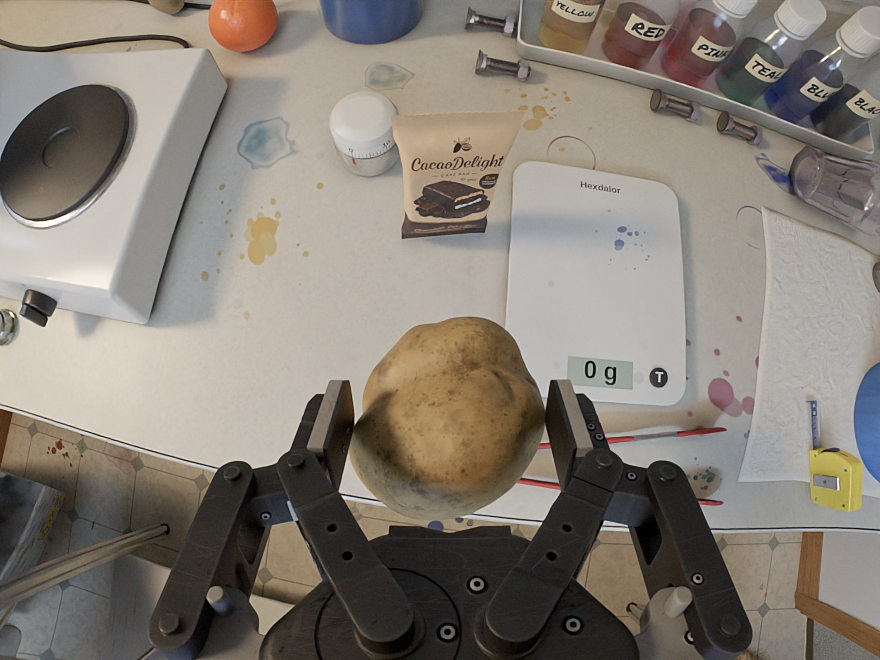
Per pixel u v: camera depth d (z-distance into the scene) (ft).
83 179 1.079
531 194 1.351
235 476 0.397
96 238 1.077
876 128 1.603
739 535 4.027
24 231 1.074
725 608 0.274
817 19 1.115
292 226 1.362
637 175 1.451
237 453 1.216
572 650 0.267
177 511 3.884
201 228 1.351
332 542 0.329
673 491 0.378
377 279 1.337
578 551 0.318
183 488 3.935
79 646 3.508
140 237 1.134
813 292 1.396
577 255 1.316
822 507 1.236
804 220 1.462
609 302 1.290
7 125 1.150
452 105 1.476
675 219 1.358
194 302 1.301
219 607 0.295
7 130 1.146
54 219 1.071
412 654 0.270
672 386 1.246
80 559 2.518
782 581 3.920
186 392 1.244
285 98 1.462
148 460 3.969
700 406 1.296
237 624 0.299
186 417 1.229
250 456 1.216
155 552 3.779
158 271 1.256
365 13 1.365
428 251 1.361
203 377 1.256
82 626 3.551
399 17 1.429
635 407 1.288
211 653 0.276
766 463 1.260
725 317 1.360
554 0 1.320
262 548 0.413
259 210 1.369
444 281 1.344
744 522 1.222
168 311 1.291
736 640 0.252
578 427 0.463
